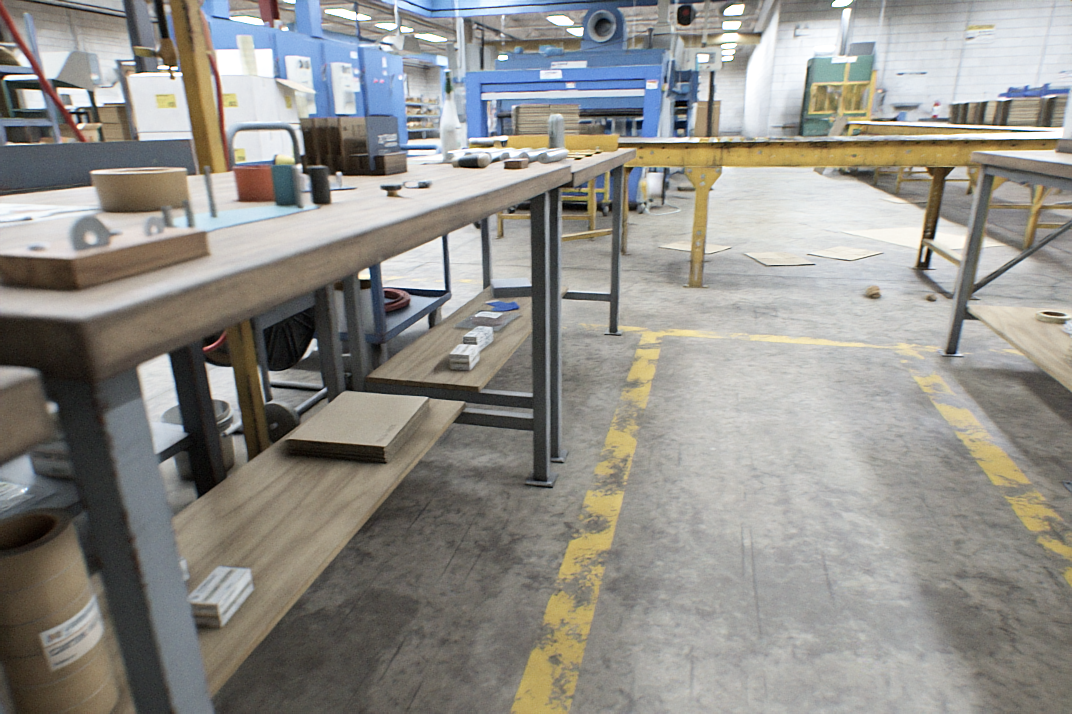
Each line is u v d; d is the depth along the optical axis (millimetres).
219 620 1087
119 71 9567
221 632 1083
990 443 2138
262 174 969
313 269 620
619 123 12308
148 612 527
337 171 1449
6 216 843
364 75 11526
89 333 400
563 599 1469
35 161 1238
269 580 1203
